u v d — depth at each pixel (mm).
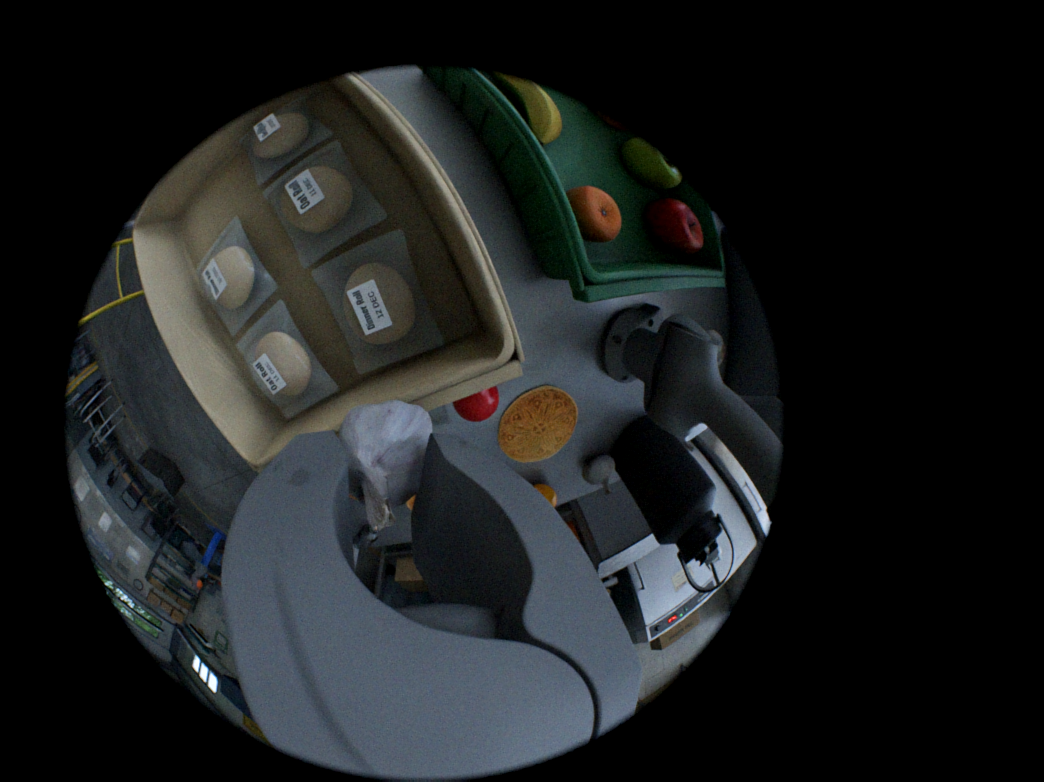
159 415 1374
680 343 115
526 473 353
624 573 968
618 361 219
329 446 71
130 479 2233
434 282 196
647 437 251
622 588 968
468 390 168
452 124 93
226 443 1512
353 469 98
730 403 69
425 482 98
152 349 977
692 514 141
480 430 307
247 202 124
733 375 172
